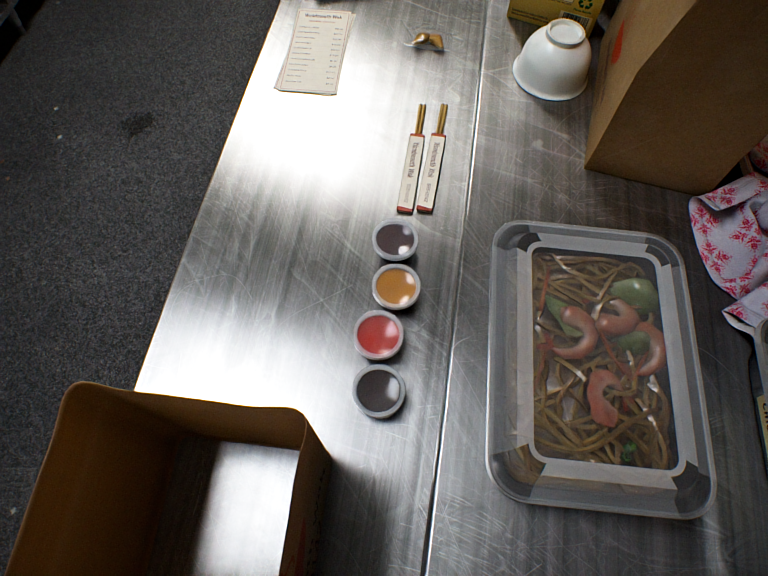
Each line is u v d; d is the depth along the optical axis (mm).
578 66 534
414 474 600
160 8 2238
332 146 809
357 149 806
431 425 624
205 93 2015
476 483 394
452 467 399
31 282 1659
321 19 934
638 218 498
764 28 356
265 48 905
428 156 792
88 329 1589
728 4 347
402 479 597
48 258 1697
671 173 494
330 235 739
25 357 1549
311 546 508
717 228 492
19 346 1564
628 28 473
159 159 1874
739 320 450
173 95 2011
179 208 1782
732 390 424
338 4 956
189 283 706
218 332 675
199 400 393
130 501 506
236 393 641
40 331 1586
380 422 626
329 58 890
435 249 729
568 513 384
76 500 413
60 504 391
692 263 476
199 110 1976
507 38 606
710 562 369
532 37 548
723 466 398
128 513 504
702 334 446
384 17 940
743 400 421
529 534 378
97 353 1555
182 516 579
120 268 1681
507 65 587
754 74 386
